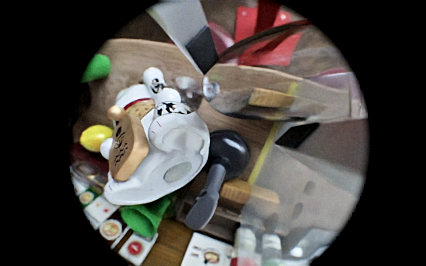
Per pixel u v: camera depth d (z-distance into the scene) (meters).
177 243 0.293
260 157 0.253
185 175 0.183
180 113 0.127
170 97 0.168
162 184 0.167
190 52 0.064
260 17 0.584
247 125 0.238
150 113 0.161
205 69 0.086
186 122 0.121
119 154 0.115
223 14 0.879
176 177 0.172
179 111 0.129
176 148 0.133
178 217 0.320
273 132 0.232
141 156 0.112
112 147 0.131
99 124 0.311
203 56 0.073
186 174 0.182
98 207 0.294
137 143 0.107
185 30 0.053
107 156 0.137
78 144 0.315
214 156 0.214
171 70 0.231
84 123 0.324
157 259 0.247
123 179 0.115
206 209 0.123
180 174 0.173
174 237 0.305
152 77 0.182
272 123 0.228
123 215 0.246
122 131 0.129
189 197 0.303
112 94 0.273
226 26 0.907
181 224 0.342
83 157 0.279
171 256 0.263
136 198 0.152
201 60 0.075
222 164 0.194
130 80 0.253
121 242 0.250
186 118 0.125
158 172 0.146
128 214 0.257
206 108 0.242
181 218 0.327
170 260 0.254
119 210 0.312
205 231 0.316
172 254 0.267
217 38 0.438
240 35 0.902
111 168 0.116
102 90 0.275
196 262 0.261
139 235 0.270
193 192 0.318
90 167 0.278
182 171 0.171
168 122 0.109
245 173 0.272
